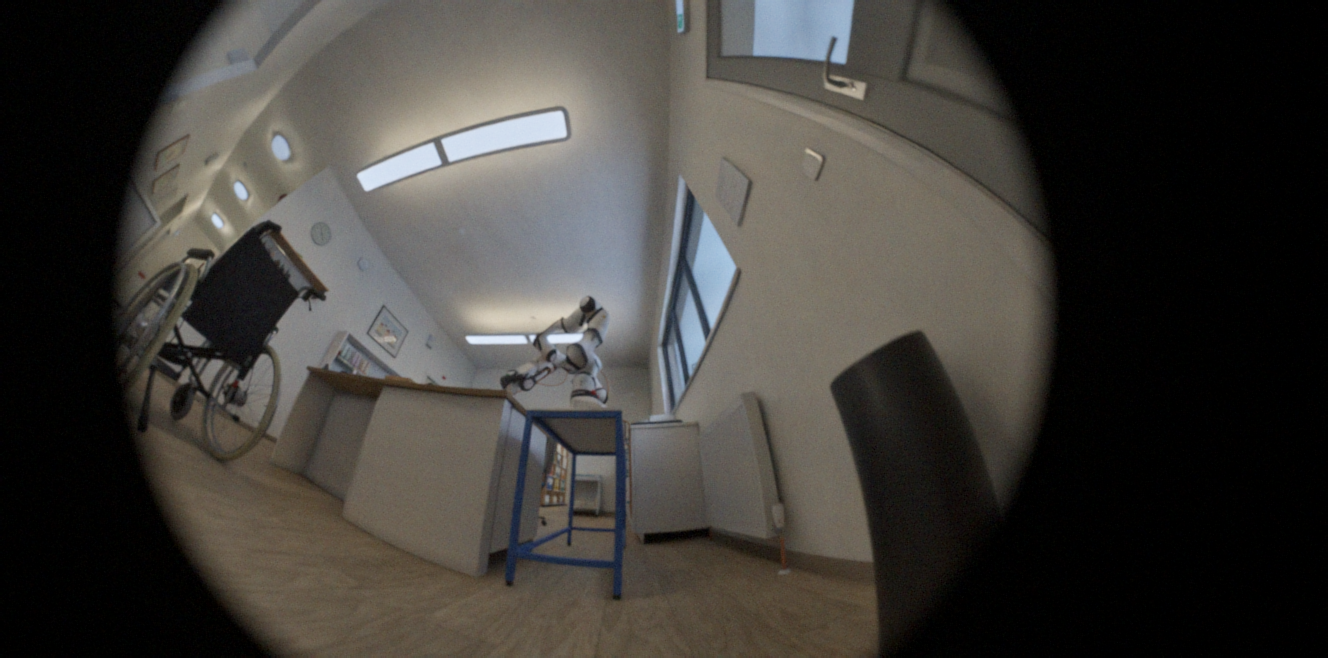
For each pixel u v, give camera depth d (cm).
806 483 56.6
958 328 18.0
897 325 32.8
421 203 279.0
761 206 88.5
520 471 81.4
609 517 335.1
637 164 242.2
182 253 195.9
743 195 98.7
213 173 155.9
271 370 157.0
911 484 13.0
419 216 293.4
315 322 221.0
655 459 171.8
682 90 152.7
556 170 251.6
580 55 165.9
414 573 45.4
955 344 18.5
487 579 56.7
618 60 167.7
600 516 350.8
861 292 43.7
